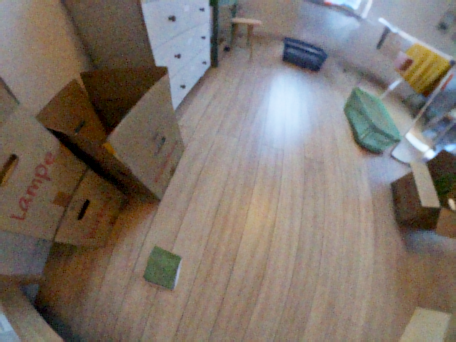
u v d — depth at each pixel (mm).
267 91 1189
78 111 622
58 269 511
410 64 563
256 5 1668
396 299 399
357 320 401
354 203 722
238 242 651
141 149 477
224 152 878
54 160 314
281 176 808
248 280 569
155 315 479
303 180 797
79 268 539
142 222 684
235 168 829
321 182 790
